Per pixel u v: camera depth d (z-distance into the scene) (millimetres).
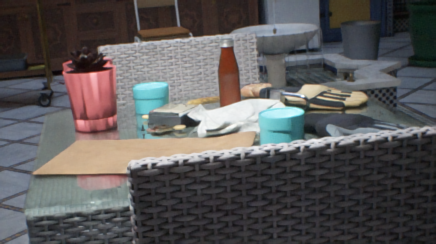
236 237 1034
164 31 6013
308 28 4320
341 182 1028
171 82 2208
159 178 983
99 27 7326
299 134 1460
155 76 2197
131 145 1565
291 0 7462
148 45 2178
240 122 1600
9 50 7266
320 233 1055
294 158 1006
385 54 7190
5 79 7449
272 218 1030
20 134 5110
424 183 1050
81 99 1686
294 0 7466
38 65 6214
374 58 6367
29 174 4163
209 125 1668
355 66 4453
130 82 2190
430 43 6294
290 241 1049
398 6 8847
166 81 2206
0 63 5826
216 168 990
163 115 1720
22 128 5283
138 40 6037
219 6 7436
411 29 6395
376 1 8185
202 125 1681
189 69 2242
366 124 1504
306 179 1016
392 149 1023
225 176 999
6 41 7233
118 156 1490
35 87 6868
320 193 1028
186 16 7417
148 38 5983
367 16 8218
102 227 1251
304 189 1022
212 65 2218
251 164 1000
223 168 992
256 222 1063
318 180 1021
